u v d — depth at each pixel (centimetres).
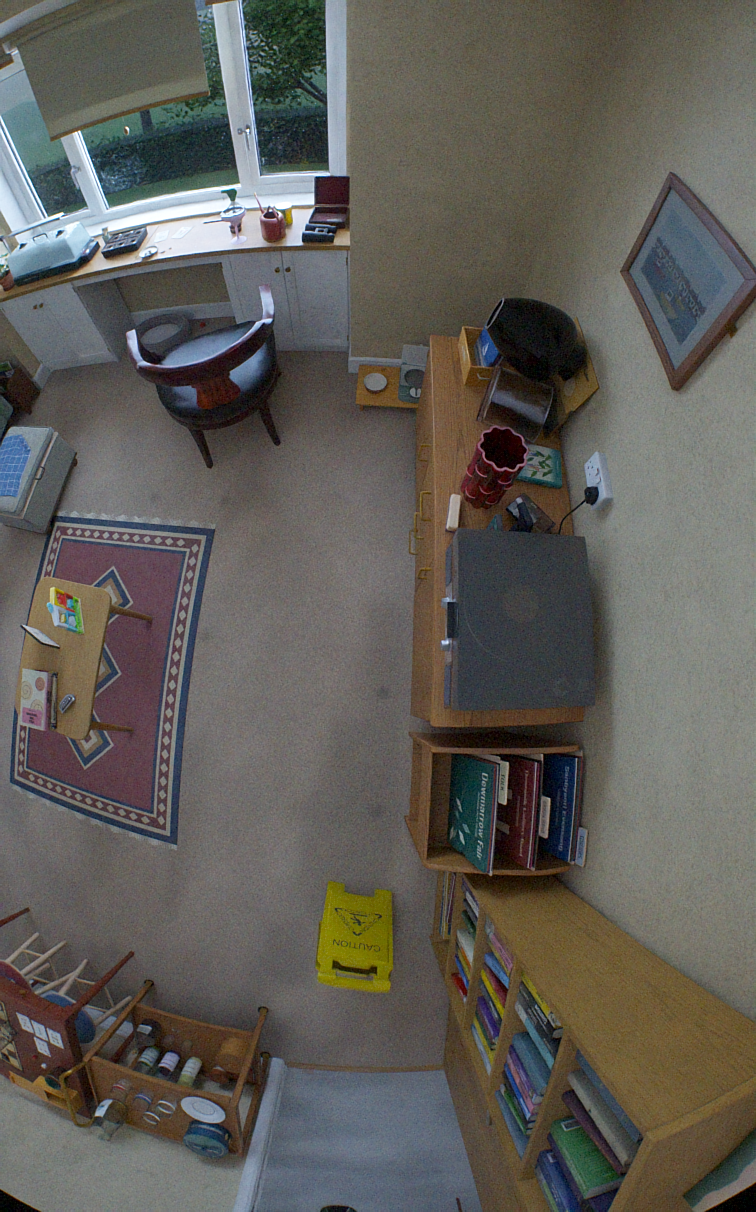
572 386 125.3
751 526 56.0
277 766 169.5
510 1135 31.3
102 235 168.6
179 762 166.9
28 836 144.9
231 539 202.1
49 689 129.7
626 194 79.5
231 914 143.7
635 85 56.6
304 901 148.5
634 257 81.4
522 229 141.2
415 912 147.9
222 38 92.6
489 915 84.3
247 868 152.6
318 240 164.8
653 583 86.6
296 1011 125.1
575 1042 32.3
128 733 169.4
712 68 31.7
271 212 162.8
